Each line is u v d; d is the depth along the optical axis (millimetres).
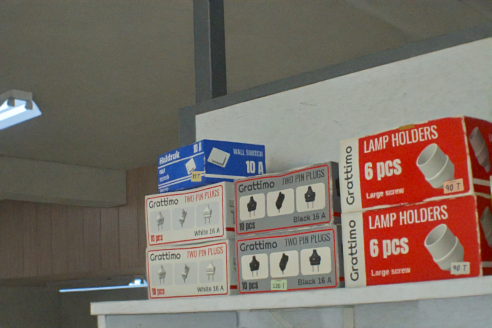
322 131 1150
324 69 1159
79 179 5035
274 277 924
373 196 837
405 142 817
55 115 3789
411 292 729
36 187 4786
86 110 3729
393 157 825
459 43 1014
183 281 1024
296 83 1191
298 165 1173
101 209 5470
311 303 804
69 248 5680
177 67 3147
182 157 1047
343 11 2617
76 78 3218
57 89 3358
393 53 1081
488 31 986
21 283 7288
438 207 785
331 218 879
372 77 1101
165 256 1051
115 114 3831
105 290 7852
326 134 1145
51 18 2545
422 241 792
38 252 5946
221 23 1413
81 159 4879
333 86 1145
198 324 1160
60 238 5767
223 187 994
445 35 1029
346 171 865
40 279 6571
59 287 6800
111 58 2992
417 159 805
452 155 778
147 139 4410
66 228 5728
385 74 1087
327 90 1151
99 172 5162
